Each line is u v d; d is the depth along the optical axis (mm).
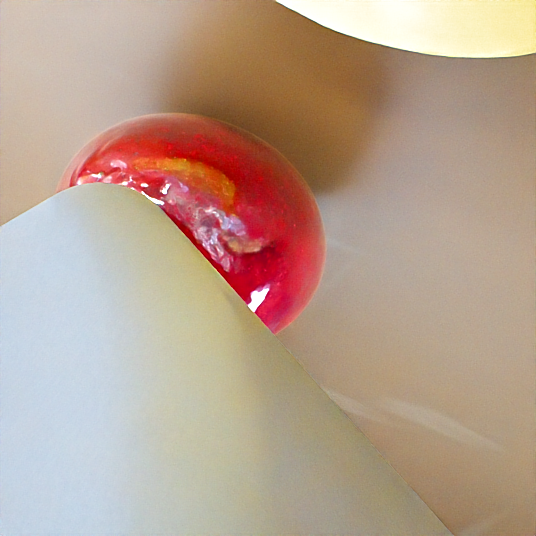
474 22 104
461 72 121
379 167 132
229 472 51
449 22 105
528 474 154
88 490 51
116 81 136
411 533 69
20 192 153
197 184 118
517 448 152
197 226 118
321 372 155
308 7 109
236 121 134
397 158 130
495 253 134
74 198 82
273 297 123
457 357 145
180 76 133
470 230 133
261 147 125
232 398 56
